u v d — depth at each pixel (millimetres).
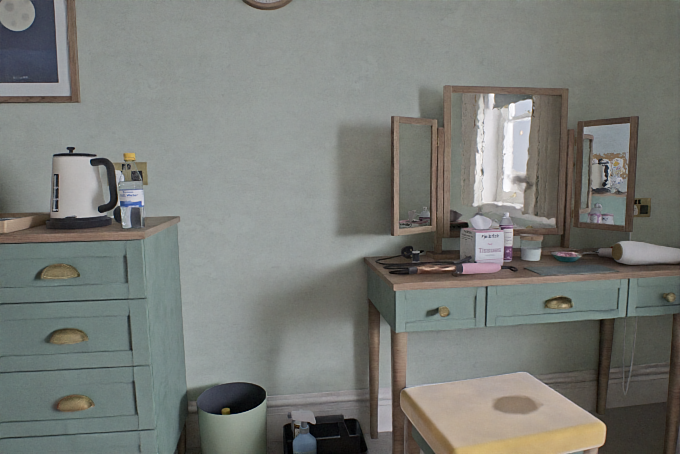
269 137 1727
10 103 1588
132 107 1648
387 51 1751
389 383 1908
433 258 1730
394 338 1409
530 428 1101
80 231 1241
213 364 1796
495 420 1142
